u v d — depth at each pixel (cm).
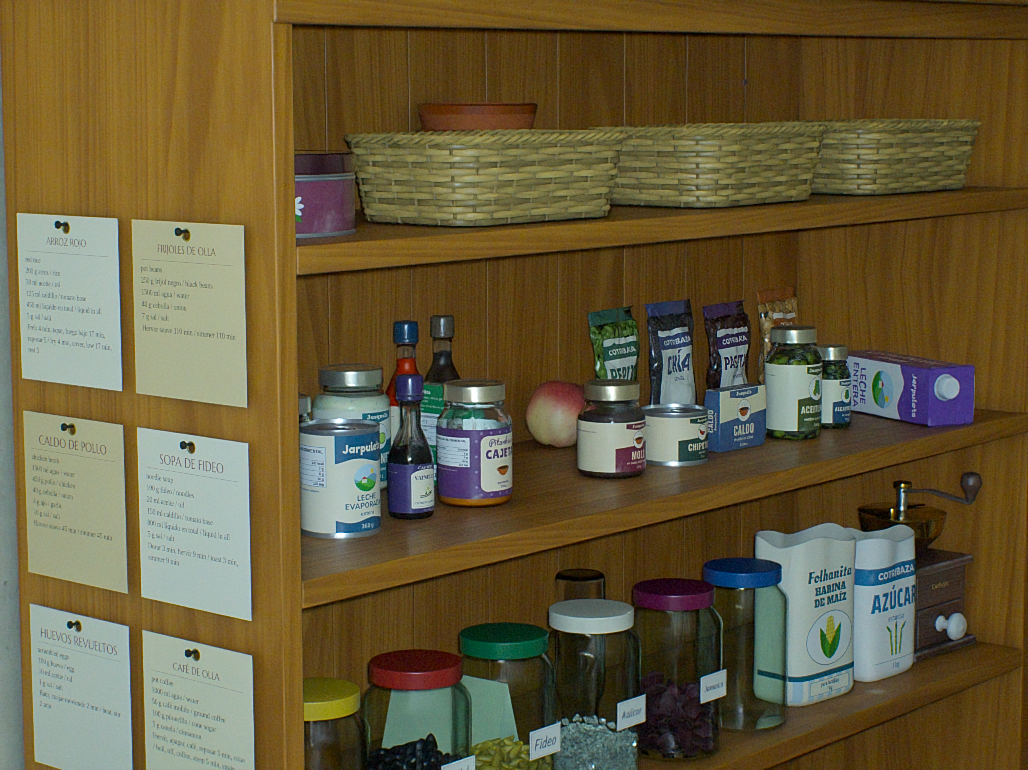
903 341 294.5
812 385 263.0
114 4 194.6
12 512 212.7
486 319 257.4
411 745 215.6
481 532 210.5
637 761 240.7
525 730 252.4
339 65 236.5
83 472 202.8
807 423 263.3
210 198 189.1
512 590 264.9
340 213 198.9
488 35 253.6
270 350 186.3
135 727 203.0
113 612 203.4
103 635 203.4
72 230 200.3
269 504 188.3
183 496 194.1
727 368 280.1
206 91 188.1
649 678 245.9
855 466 254.1
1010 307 283.8
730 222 232.1
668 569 287.7
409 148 209.1
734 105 290.0
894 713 265.1
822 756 309.6
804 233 302.7
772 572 249.9
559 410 255.4
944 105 287.0
